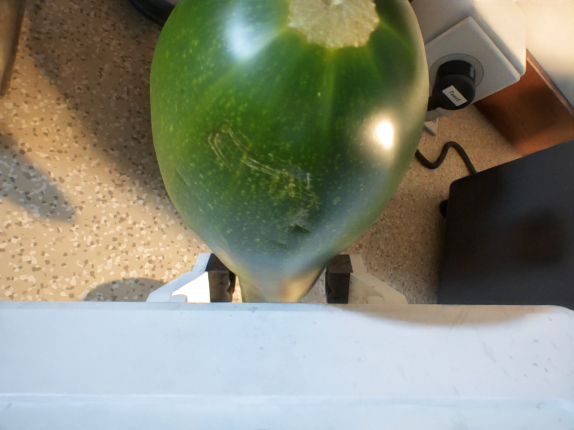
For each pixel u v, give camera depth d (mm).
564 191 362
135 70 293
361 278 162
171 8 298
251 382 105
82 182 253
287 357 112
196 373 107
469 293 384
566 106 556
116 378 105
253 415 99
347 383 105
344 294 171
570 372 109
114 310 129
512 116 591
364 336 120
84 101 266
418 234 440
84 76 270
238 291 297
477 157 562
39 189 238
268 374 107
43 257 231
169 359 111
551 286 330
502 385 105
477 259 396
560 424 98
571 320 127
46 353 112
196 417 98
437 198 479
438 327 124
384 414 100
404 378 106
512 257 369
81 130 260
